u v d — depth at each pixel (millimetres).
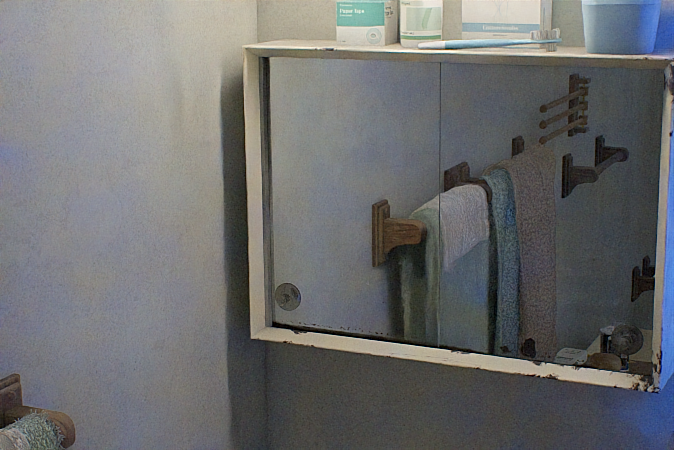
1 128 1435
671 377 1781
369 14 1780
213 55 1834
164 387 1791
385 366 1968
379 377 1977
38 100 1490
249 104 1842
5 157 1446
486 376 1900
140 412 1741
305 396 2041
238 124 1916
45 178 1513
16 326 1488
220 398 1937
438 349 1809
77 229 1578
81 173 1576
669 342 1699
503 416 1902
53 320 1550
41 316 1529
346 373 2000
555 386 1857
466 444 1937
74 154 1560
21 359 1502
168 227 1765
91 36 1571
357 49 1749
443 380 1931
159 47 1707
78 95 1557
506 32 1718
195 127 1806
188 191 1804
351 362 1992
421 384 1948
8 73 1438
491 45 1687
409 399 1963
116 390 1685
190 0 1767
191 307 1838
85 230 1593
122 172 1655
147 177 1707
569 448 1867
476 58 1686
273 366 2055
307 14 1901
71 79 1542
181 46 1756
